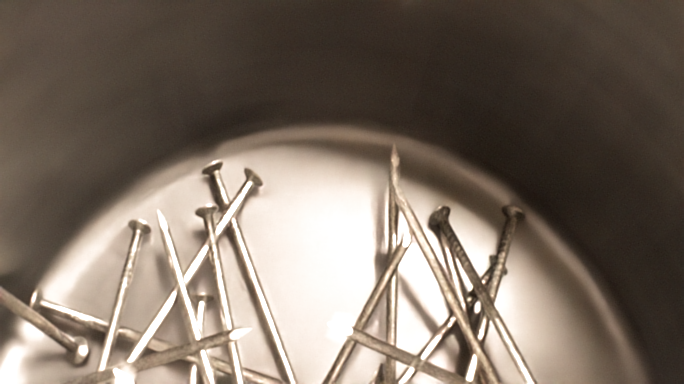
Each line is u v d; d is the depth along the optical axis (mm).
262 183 448
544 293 448
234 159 460
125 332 429
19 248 424
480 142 445
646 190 394
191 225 453
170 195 456
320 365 440
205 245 438
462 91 425
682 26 337
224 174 458
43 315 442
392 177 428
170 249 427
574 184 426
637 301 429
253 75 430
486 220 455
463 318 421
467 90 423
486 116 430
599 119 392
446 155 459
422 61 418
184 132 447
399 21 403
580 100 392
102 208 449
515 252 452
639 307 429
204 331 443
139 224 442
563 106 400
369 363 441
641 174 391
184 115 438
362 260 451
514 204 455
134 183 452
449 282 422
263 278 448
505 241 440
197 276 448
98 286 446
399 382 427
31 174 407
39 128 395
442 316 446
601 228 428
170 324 443
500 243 440
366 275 449
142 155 445
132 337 429
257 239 452
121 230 452
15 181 402
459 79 420
